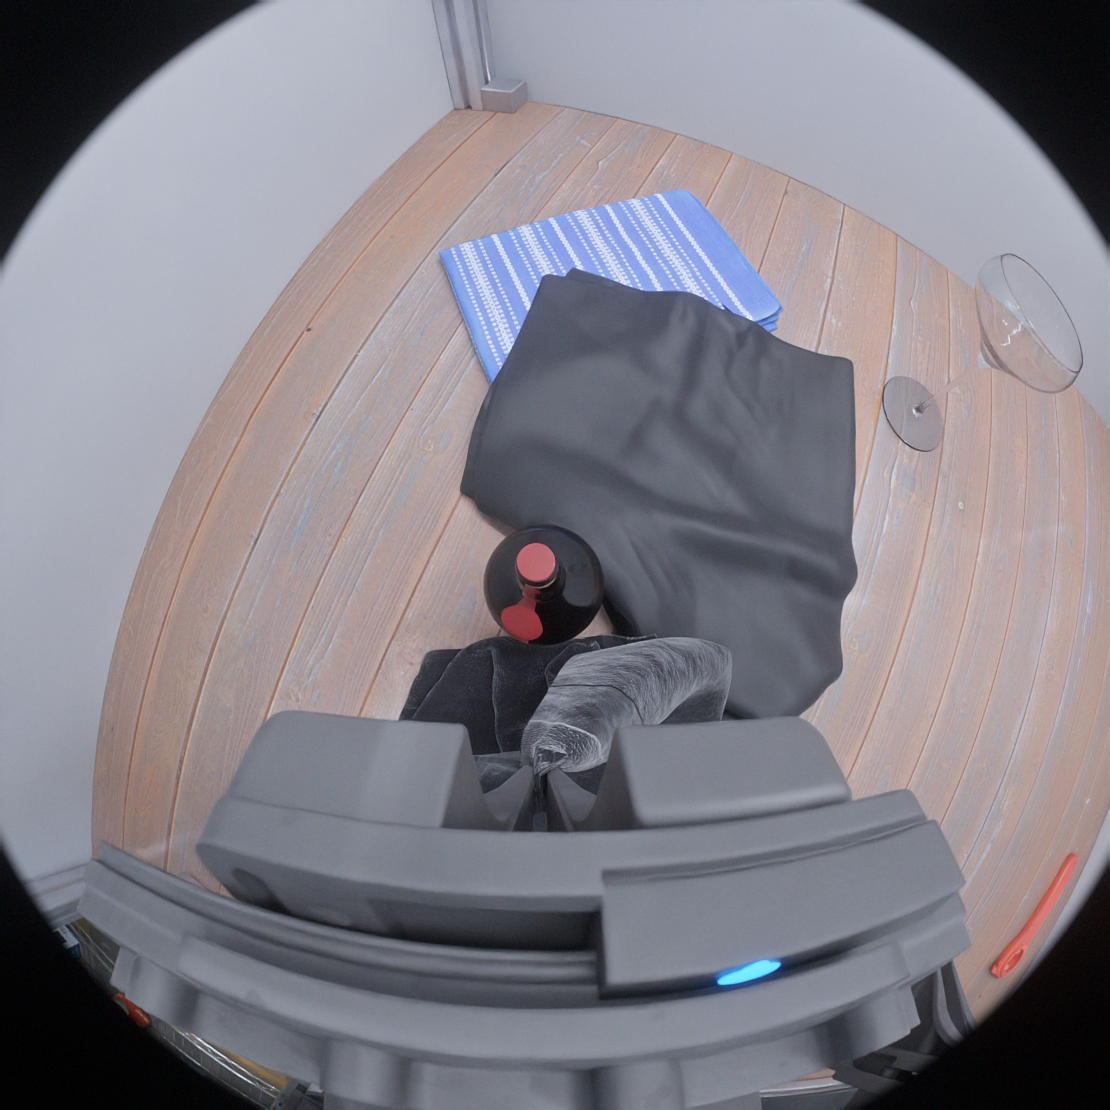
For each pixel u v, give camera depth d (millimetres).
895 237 383
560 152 400
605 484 310
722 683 275
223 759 316
